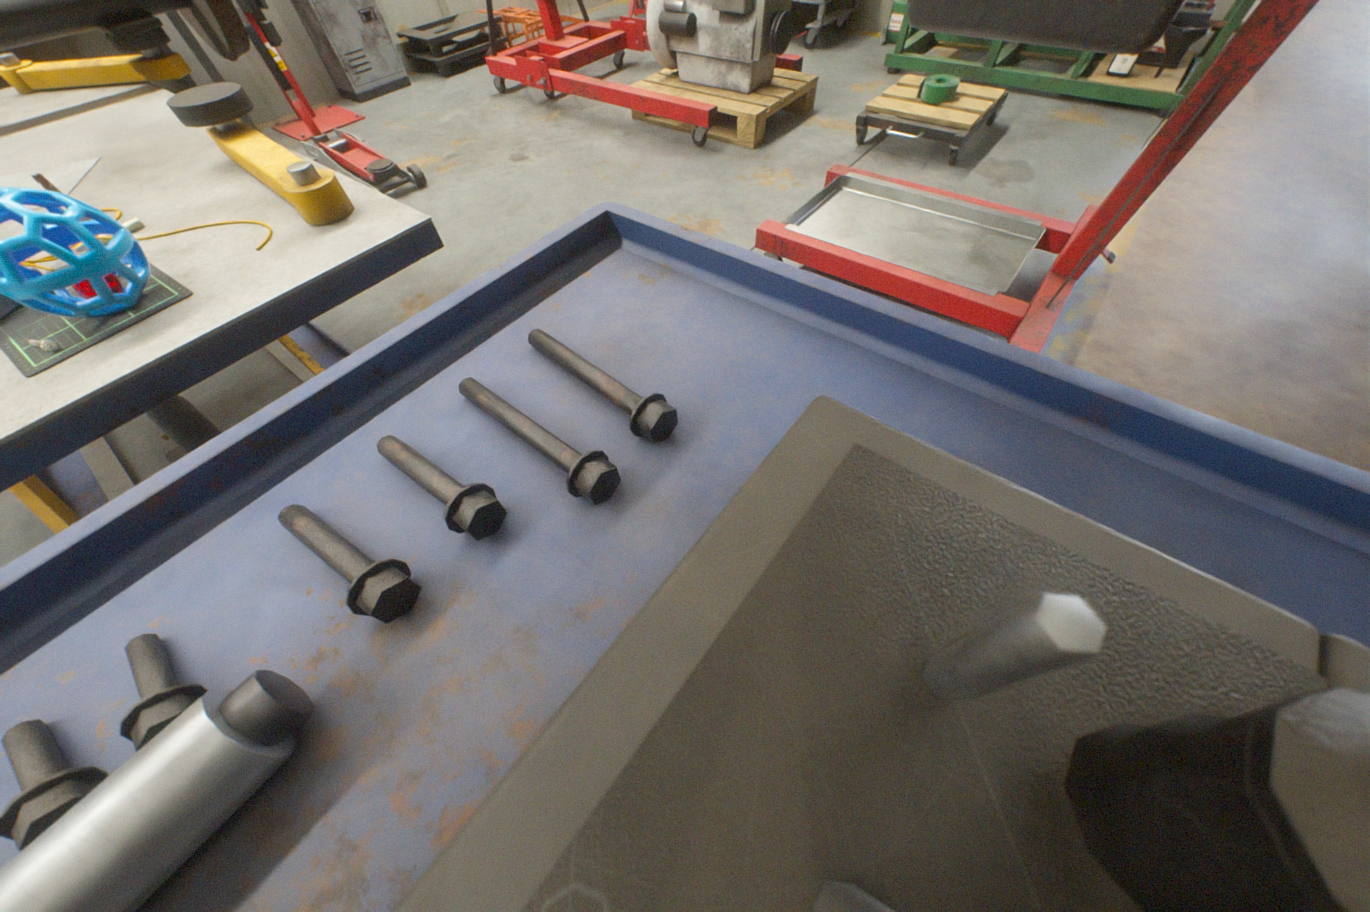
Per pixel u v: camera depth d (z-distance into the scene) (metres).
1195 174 1.899
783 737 0.095
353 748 0.165
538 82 2.614
